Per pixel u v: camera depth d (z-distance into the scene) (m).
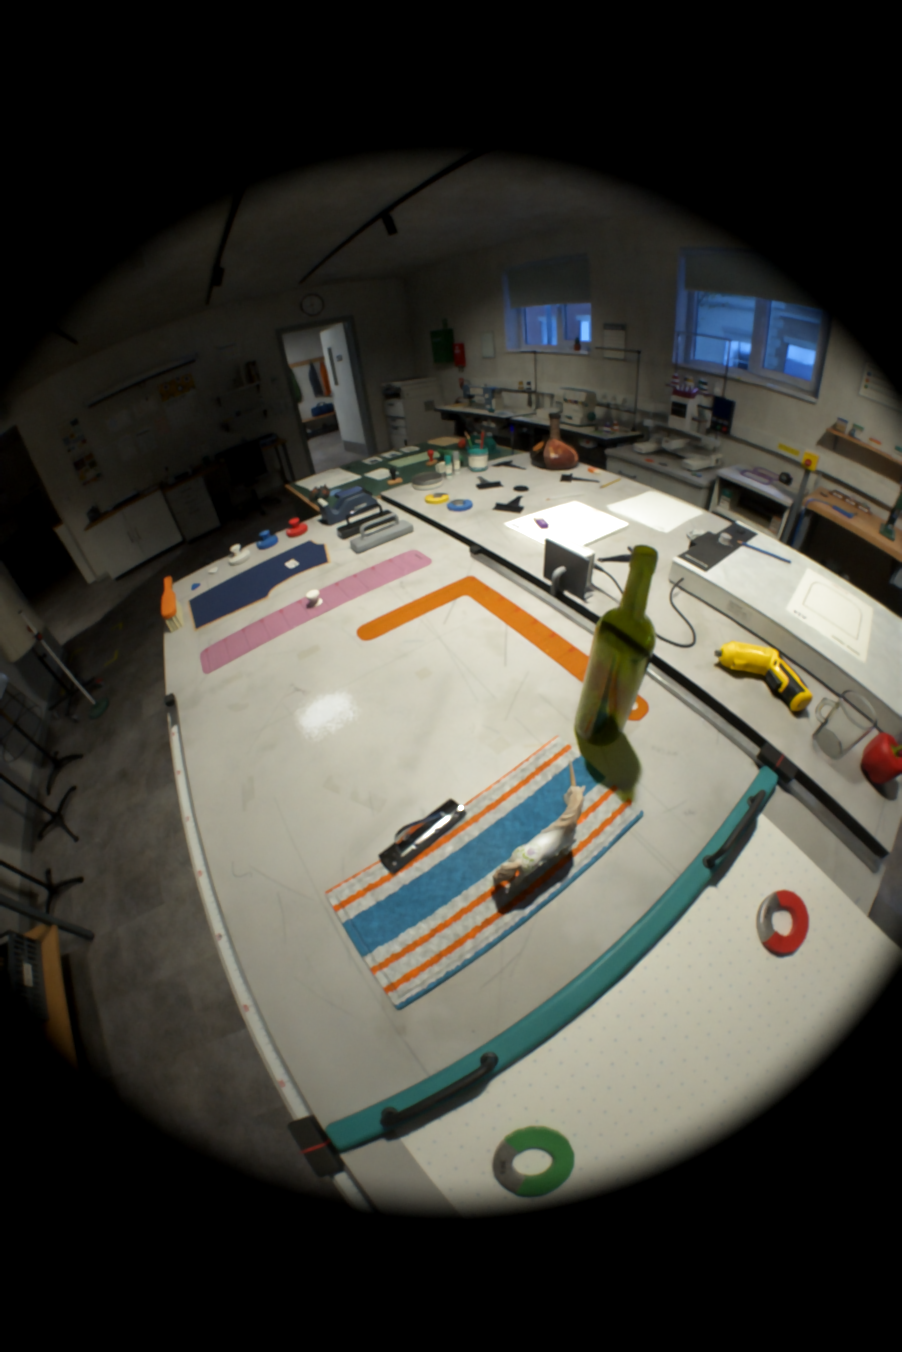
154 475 3.516
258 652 0.778
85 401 2.442
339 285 3.201
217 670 0.756
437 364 4.082
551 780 0.514
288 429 4.159
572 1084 0.256
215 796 0.546
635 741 0.542
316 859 0.471
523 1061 0.283
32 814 1.494
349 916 0.412
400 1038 0.312
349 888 0.437
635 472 2.251
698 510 1.080
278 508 4.078
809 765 0.455
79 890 1.222
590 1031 0.295
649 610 0.743
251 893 0.438
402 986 0.351
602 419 2.826
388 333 3.944
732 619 0.703
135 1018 0.867
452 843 0.469
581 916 0.389
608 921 0.379
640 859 0.423
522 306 2.684
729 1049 0.238
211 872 0.459
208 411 3.452
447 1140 0.225
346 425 5.124
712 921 0.349
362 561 0.987
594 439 2.425
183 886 1.279
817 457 1.199
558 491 1.215
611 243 1.631
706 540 0.821
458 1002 0.338
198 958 1.075
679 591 0.781
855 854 0.341
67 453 2.674
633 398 2.418
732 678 0.597
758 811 0.415
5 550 4.207
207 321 2.746
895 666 0.477
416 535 1.057
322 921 0.412
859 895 0.301
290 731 0.624
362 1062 0.293
